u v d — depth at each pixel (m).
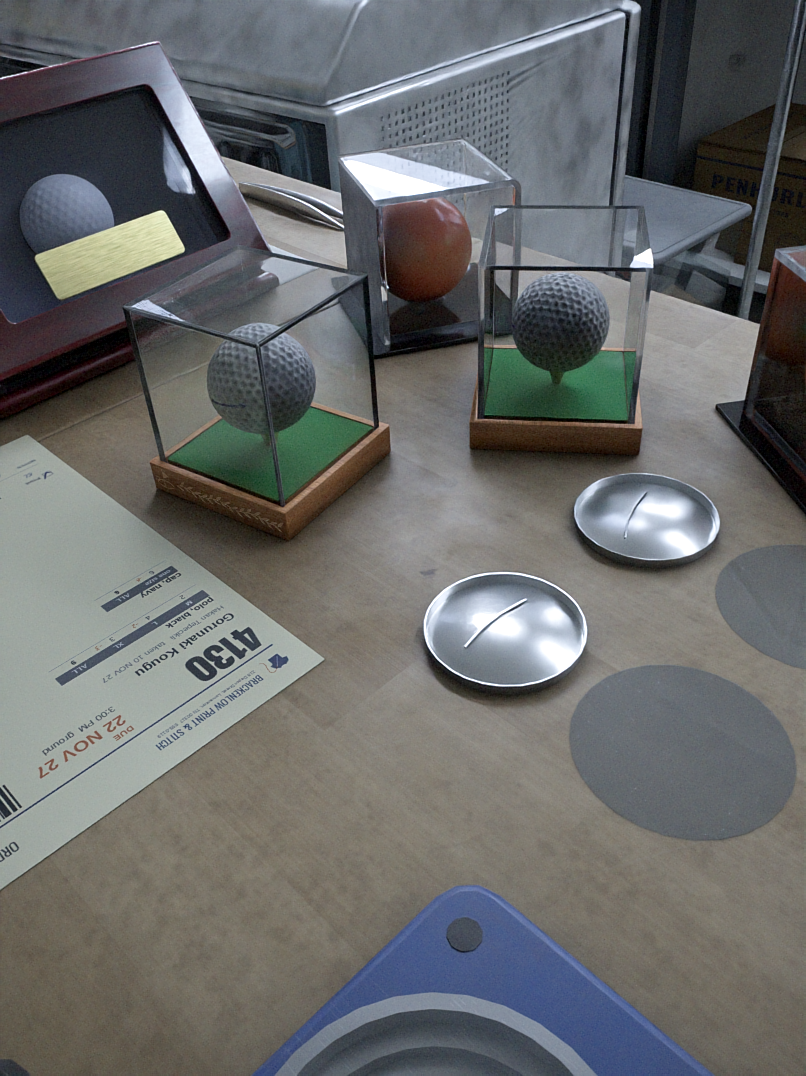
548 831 0.266
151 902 0.255
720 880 0.252
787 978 0.231
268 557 0.368
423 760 0.288
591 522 0.371
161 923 0.250
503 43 1.122
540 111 1.204
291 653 0.325
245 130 1.063
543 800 0.274
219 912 0.252
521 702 0.304
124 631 0.338
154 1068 0.222
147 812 0.278
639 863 0.257
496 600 0.338
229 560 0.367
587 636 0.325
